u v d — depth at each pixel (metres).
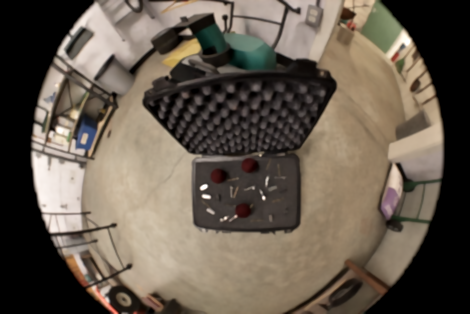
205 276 0.457
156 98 0.210
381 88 0.554
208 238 0.522
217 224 0.426
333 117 0.577
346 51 0.707
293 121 0.282
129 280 0.418
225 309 0.346
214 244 0.511
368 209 0.408
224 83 0.211
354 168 0.493
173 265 0.488
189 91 0.212
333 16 0.171
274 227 0.397
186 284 0.440
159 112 0.261
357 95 0.582
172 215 0.572
